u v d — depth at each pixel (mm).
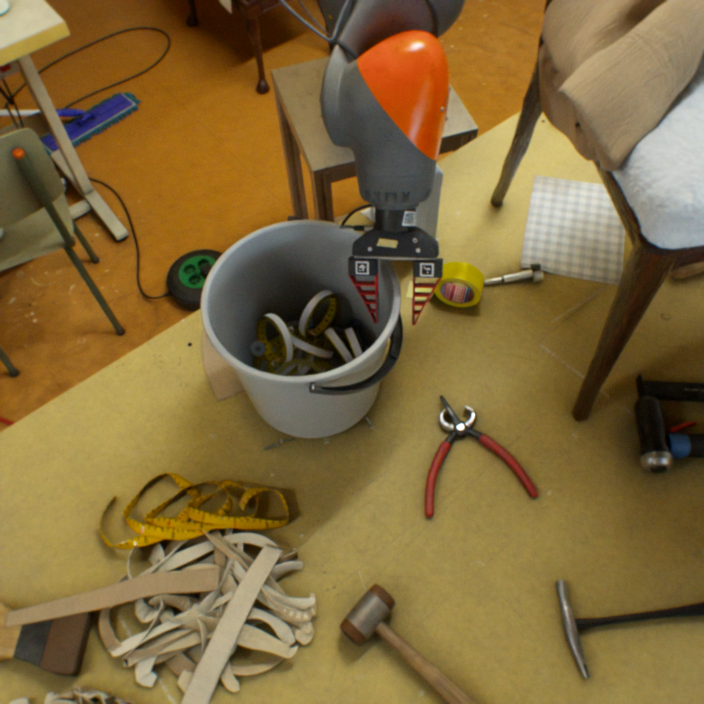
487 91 2801
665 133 791
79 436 1161
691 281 1275
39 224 1905
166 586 984
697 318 1232
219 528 1068
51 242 1861
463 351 1217
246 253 1064
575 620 965
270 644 959
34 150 1616
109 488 1110
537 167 1443
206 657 943
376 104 845
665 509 1055
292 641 969
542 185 1414
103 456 1140
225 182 2594
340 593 1010
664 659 946
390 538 1049
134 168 2654
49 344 2244
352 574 1024
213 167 2639
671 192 753
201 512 1056
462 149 1480
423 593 1005
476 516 1061
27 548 1064
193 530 1034
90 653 981
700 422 1127
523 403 1159
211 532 1052
